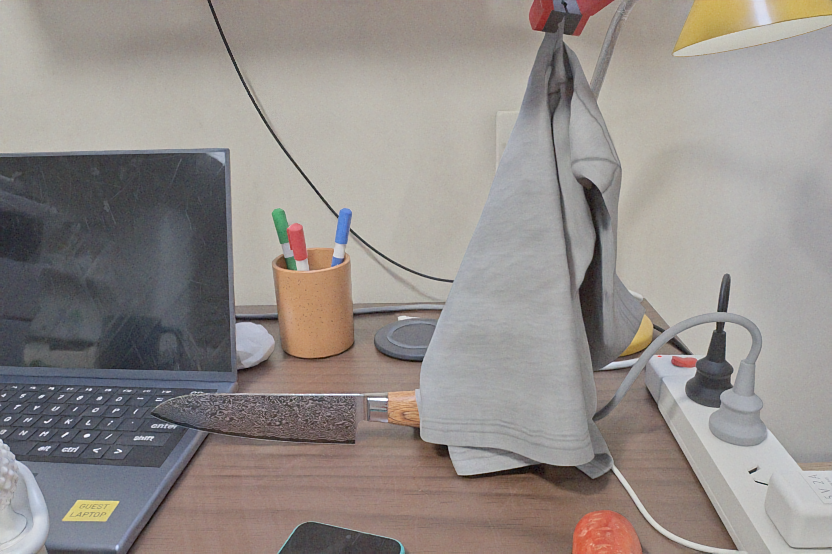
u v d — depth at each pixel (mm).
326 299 625
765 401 850
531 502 434
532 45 703
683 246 779
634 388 574
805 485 347
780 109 722
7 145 748
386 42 704
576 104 379
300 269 613
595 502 432
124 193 570
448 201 764
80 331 587
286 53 710
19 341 593
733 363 831
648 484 448
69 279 583
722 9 452
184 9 695
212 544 403
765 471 407
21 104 732
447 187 758
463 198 763
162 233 571
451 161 748
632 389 573
